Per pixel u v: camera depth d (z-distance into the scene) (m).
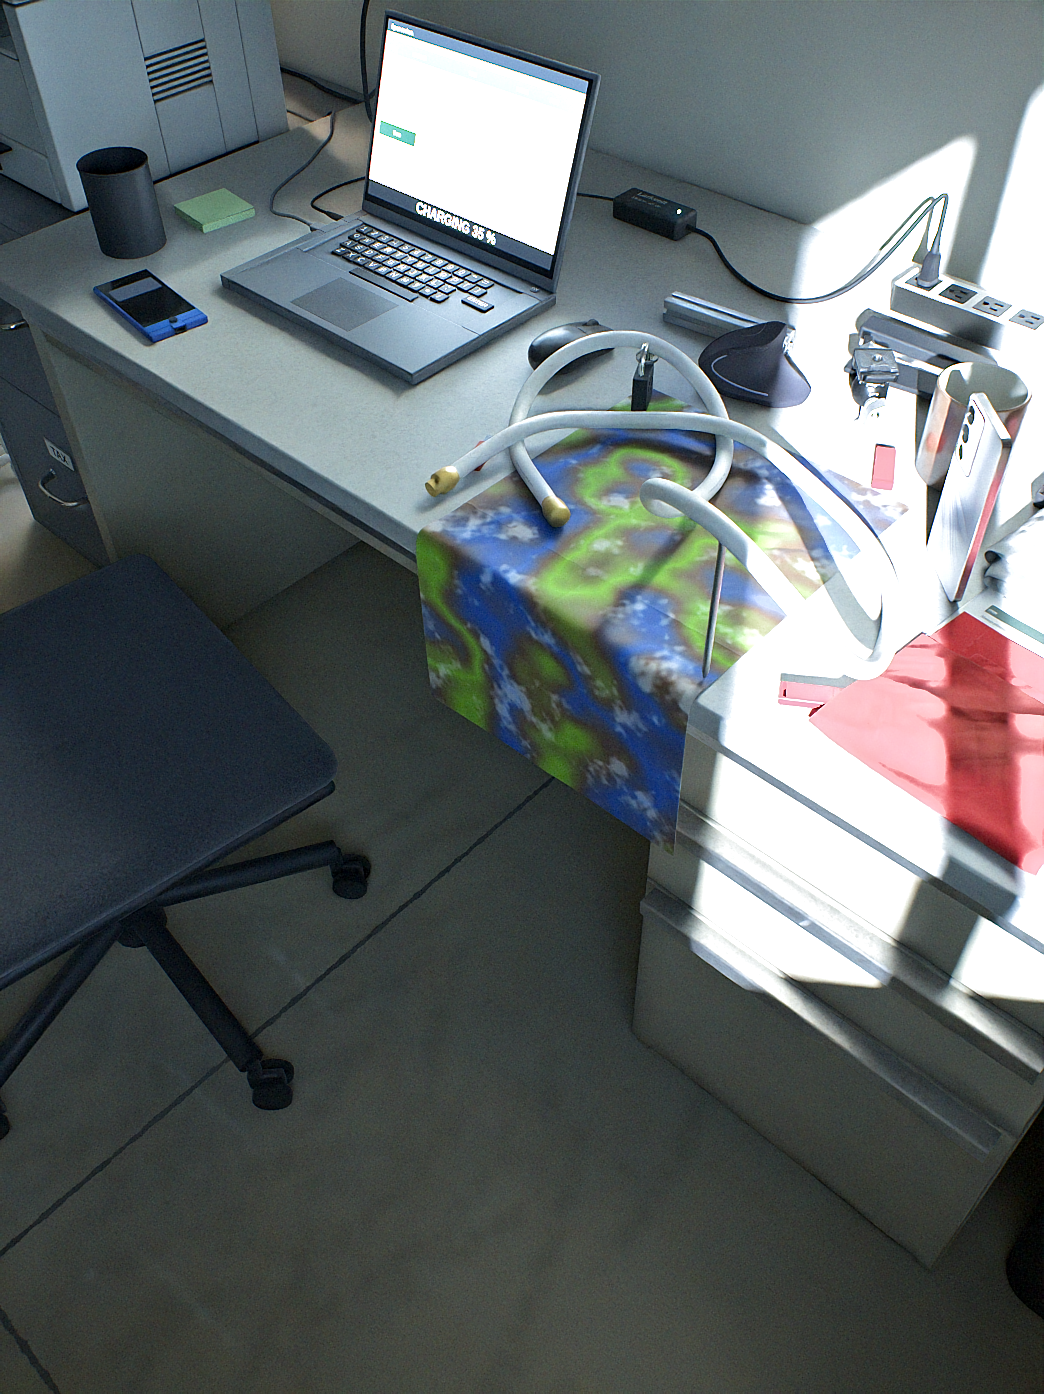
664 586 1.054
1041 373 1.280
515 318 1.351
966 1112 1.077
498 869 1.762
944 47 1.315
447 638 1.169
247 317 1.389
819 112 1.457
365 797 1.859
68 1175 1.462
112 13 1.552
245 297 1.414
